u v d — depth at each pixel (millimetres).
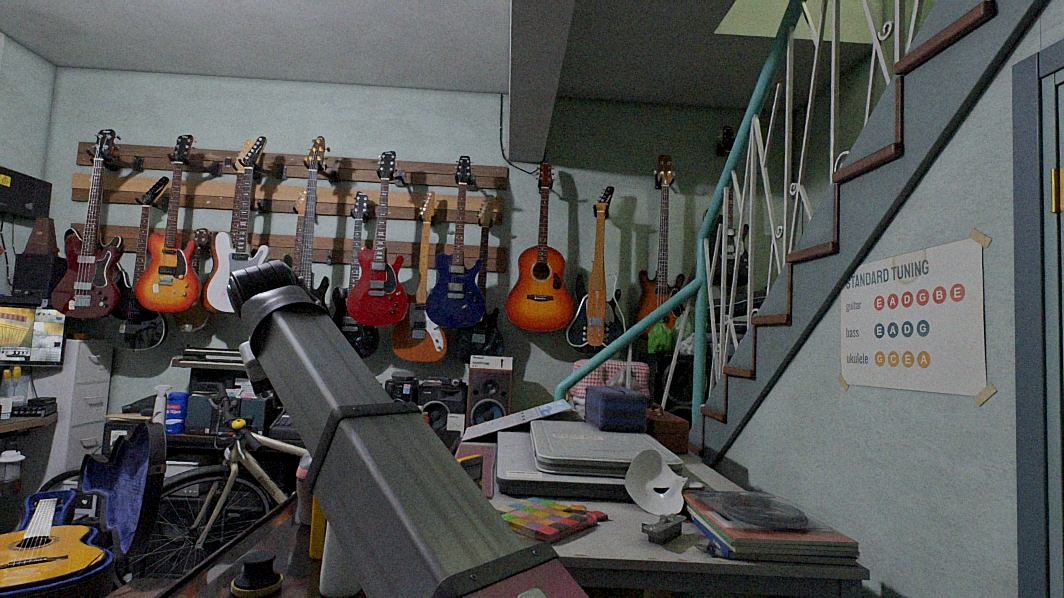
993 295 971
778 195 3401
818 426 1484
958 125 1069
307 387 513
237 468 2441
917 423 1132
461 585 335
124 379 3218
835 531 1013
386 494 398
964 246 1037
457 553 372
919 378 1131
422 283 3150
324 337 577
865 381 1299
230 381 2955
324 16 2651
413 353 3120
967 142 1045
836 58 1552
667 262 3210
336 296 3159
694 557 954
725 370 2020
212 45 2985
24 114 3136
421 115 3376
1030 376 885
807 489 1521
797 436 1587
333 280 3291
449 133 3373
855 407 1333
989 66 984
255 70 3253
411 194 3320
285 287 634
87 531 1834
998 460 944
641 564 930
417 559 367
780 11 2641
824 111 3109
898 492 1175
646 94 3303
